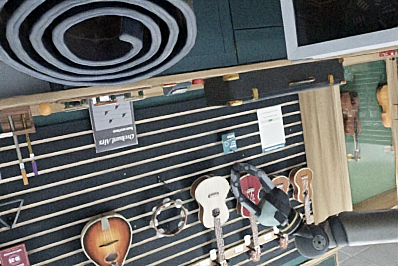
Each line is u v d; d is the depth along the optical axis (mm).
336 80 2009
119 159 1918
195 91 2137
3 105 1216
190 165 2123
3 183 1662
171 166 2065
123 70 253
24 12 168
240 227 2317
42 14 174
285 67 1841
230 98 1726
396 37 1064
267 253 2435
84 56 224
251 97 1755
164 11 193
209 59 1601
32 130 1529
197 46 1569
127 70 253
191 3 204
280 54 1792
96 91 1360
